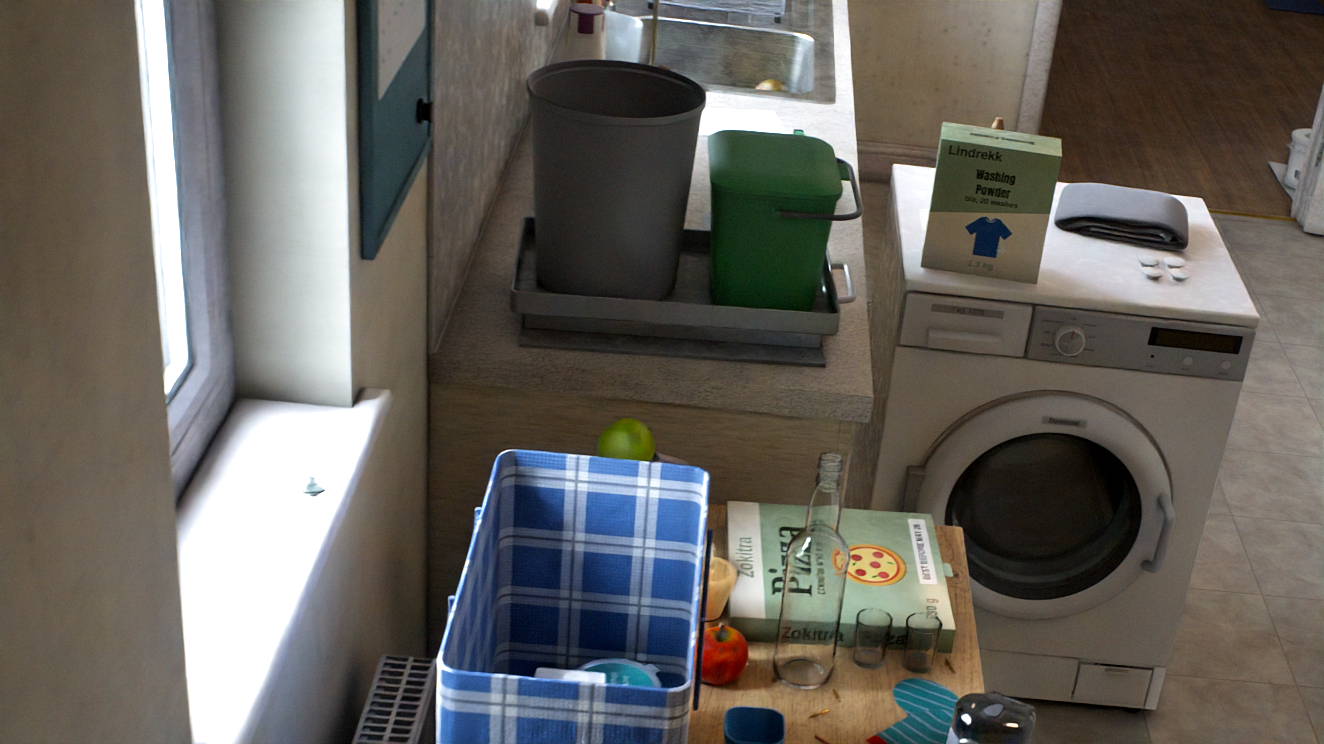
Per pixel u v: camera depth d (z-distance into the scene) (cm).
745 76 398.3
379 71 192.2
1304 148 613.8
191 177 180.2
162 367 131.0
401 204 211.1
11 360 102.9
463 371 250.6
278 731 179.6
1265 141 663.2
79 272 112.4
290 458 189.1
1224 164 636.3
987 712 176.1
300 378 198.7
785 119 346.8
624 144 243.8
